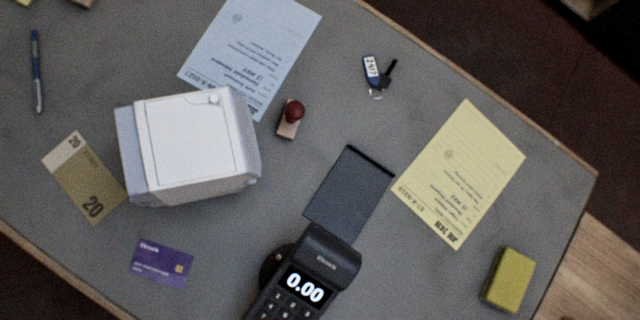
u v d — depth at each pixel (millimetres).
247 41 824
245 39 825
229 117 596
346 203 804
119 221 750
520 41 1962
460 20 1933
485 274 823
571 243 857
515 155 865
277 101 817
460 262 819
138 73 790
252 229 779
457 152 848
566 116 1941
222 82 807
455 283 813
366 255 798
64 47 778
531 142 875
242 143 596
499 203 847
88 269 731
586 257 857
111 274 735
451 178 839
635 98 2017
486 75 1911
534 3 2006
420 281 804
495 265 822
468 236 829
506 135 869
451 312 804
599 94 1986
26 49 768
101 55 786
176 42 808
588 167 887
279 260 771
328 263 635
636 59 1890
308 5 852
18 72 760
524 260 812
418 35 1893
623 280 862
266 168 797
